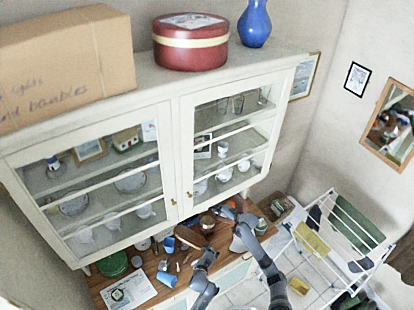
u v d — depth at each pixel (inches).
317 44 57.17
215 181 55.68
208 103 45.34
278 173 88.30
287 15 46.42
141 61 32.13
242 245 58.60
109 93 25.02
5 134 20.47
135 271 52.98
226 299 80.28
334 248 88.69
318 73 64.95
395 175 59.34
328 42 59.12
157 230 46.21
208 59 29.23
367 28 52.55
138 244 55.08
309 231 59.60
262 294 81.52
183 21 29.23
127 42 22.80
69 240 43.34
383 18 47.98
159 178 43.27
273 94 45.77
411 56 45.86
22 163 23.91
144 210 49.13
